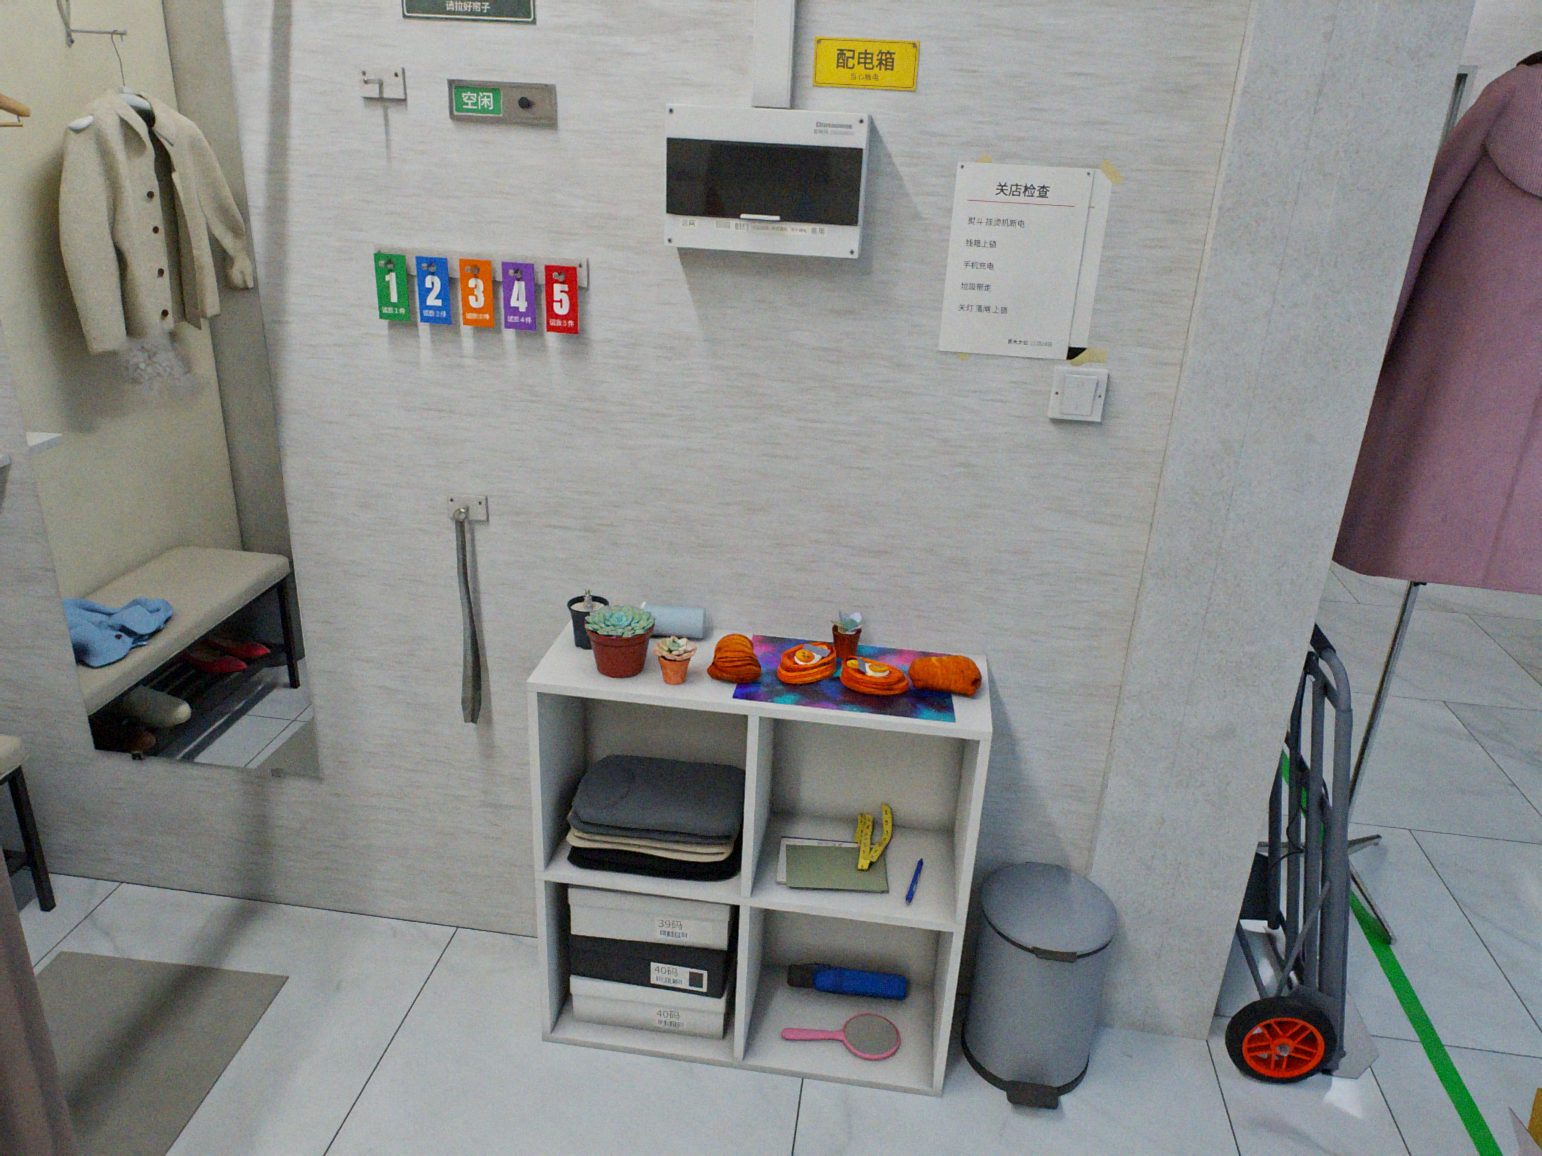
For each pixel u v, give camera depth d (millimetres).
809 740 2181
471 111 1822
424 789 2362
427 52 1801
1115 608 2003
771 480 1998
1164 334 1813
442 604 2185
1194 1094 2160
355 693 2292
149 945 2397
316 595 2216
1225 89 1669
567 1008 2264
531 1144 1989
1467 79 6416
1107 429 1884
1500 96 2081
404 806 2386
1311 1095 2171
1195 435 1829
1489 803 3154
